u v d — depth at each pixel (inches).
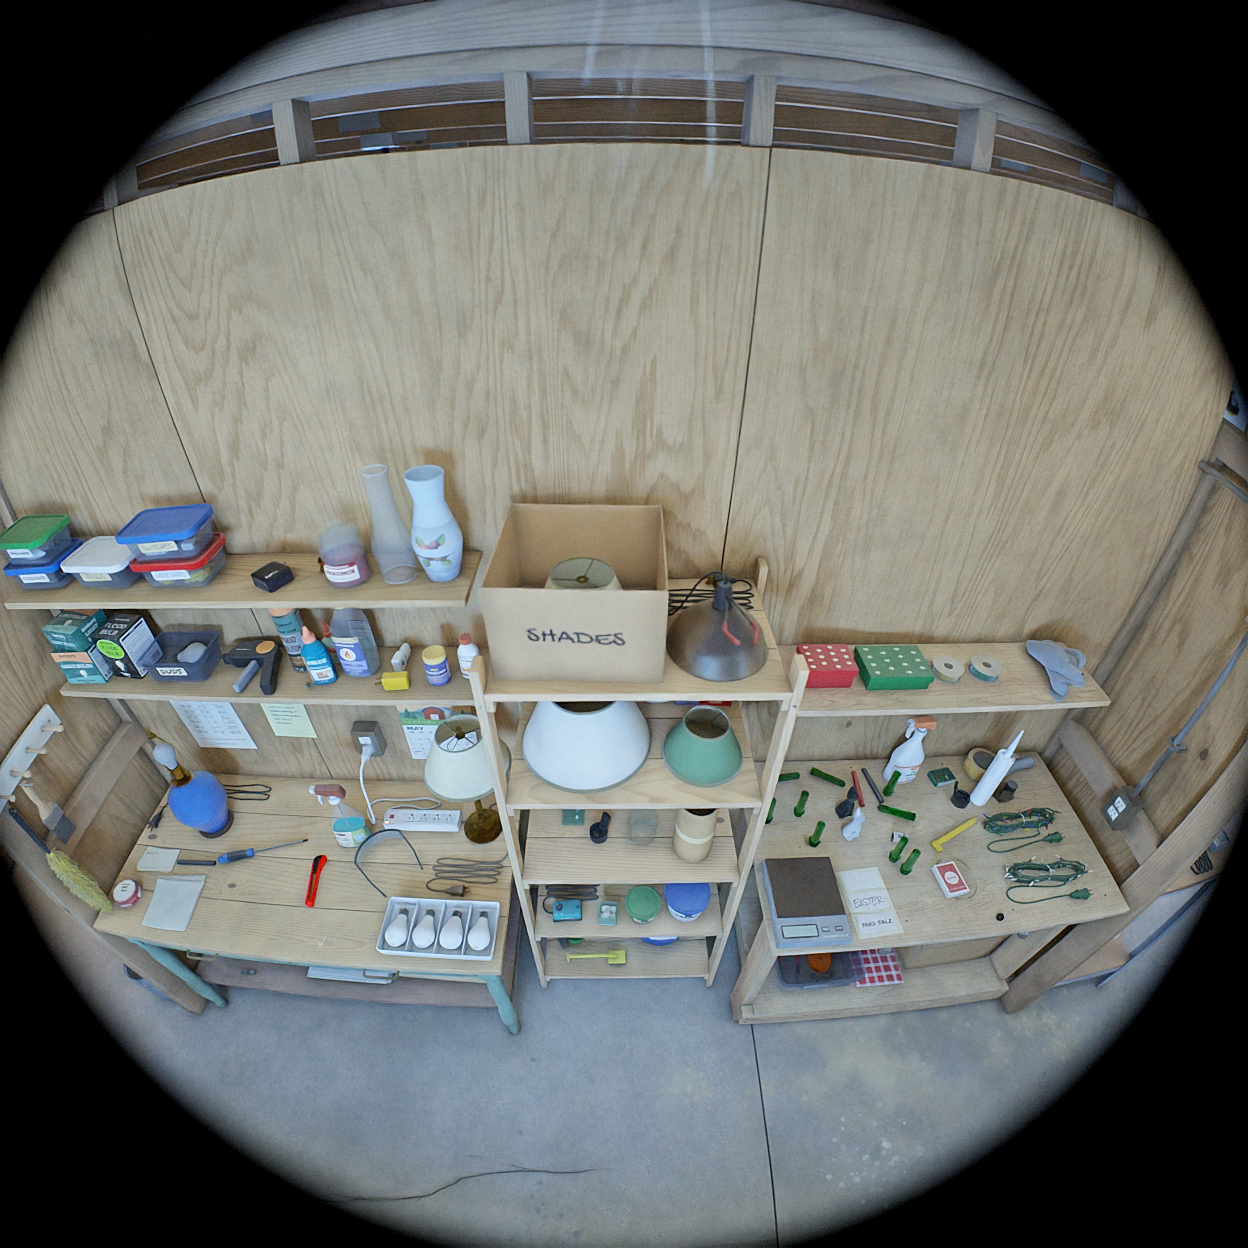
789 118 68.43
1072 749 67.00
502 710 66.31
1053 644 55.24
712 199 36.40
